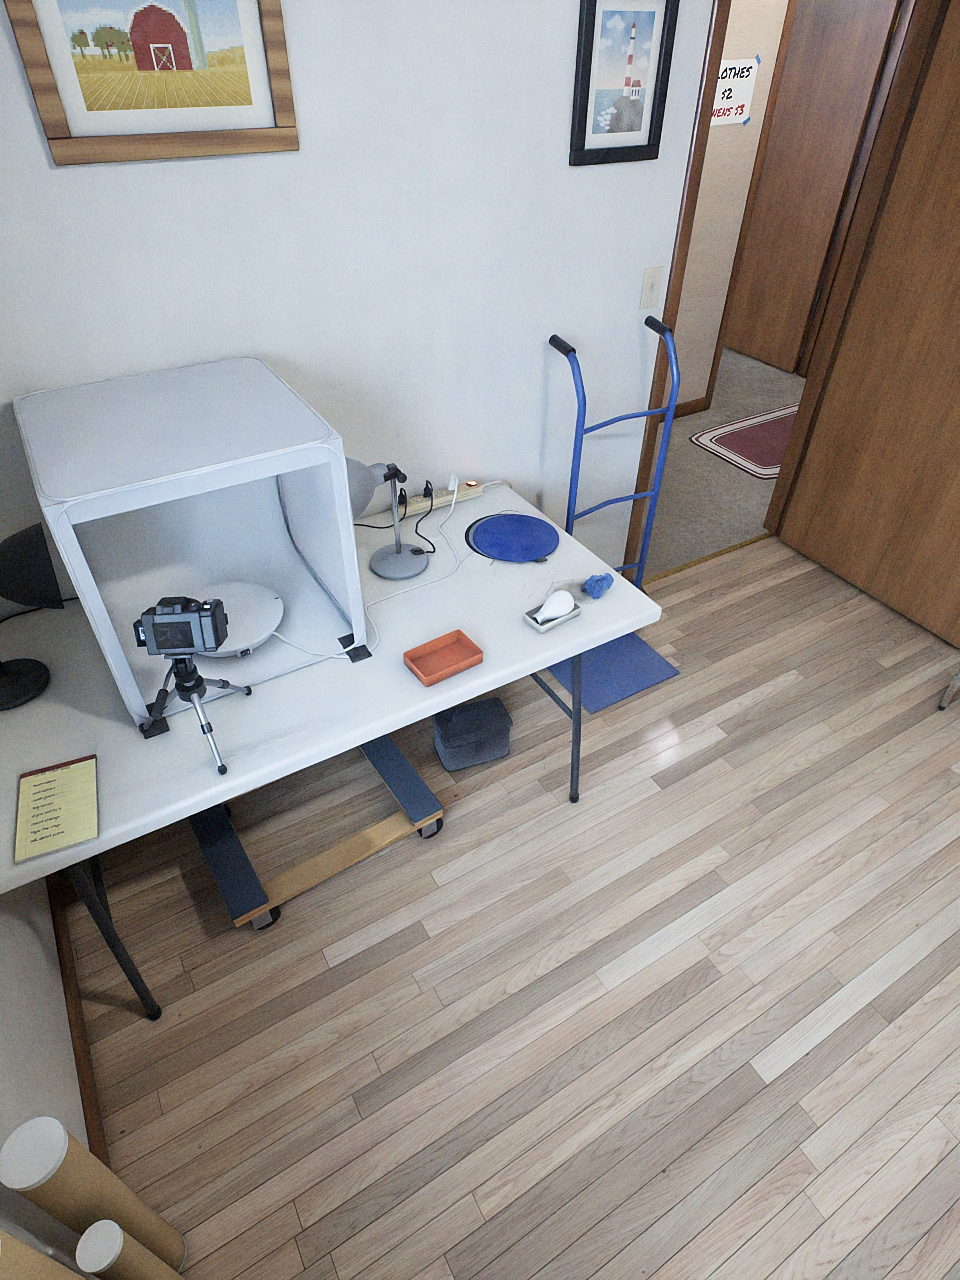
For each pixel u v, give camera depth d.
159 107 1.356
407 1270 1.398
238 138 1.434
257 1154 1.538
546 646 1.664
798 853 2.108
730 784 2.296
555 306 2.052
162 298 1.541
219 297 1.596
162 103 1.355
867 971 1.847
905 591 2.900
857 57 3.971
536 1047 1.703
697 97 1.919
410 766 2.149
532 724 2.484
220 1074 1.654
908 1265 1.410
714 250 3.856
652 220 2.059
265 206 1.544
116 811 1.308
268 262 1.607
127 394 1.465
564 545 1.984
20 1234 1.046
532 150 1.771
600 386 2.302
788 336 4.887
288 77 1.421
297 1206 1.472
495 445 2.217
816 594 3.064
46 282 1.423
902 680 2.667
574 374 2.016
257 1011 1.759
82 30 1.247
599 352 2.224
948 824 2.188
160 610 1.283
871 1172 1.524
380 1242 1.430
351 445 1.964
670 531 3.435
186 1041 1.706
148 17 1.280
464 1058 1.684
